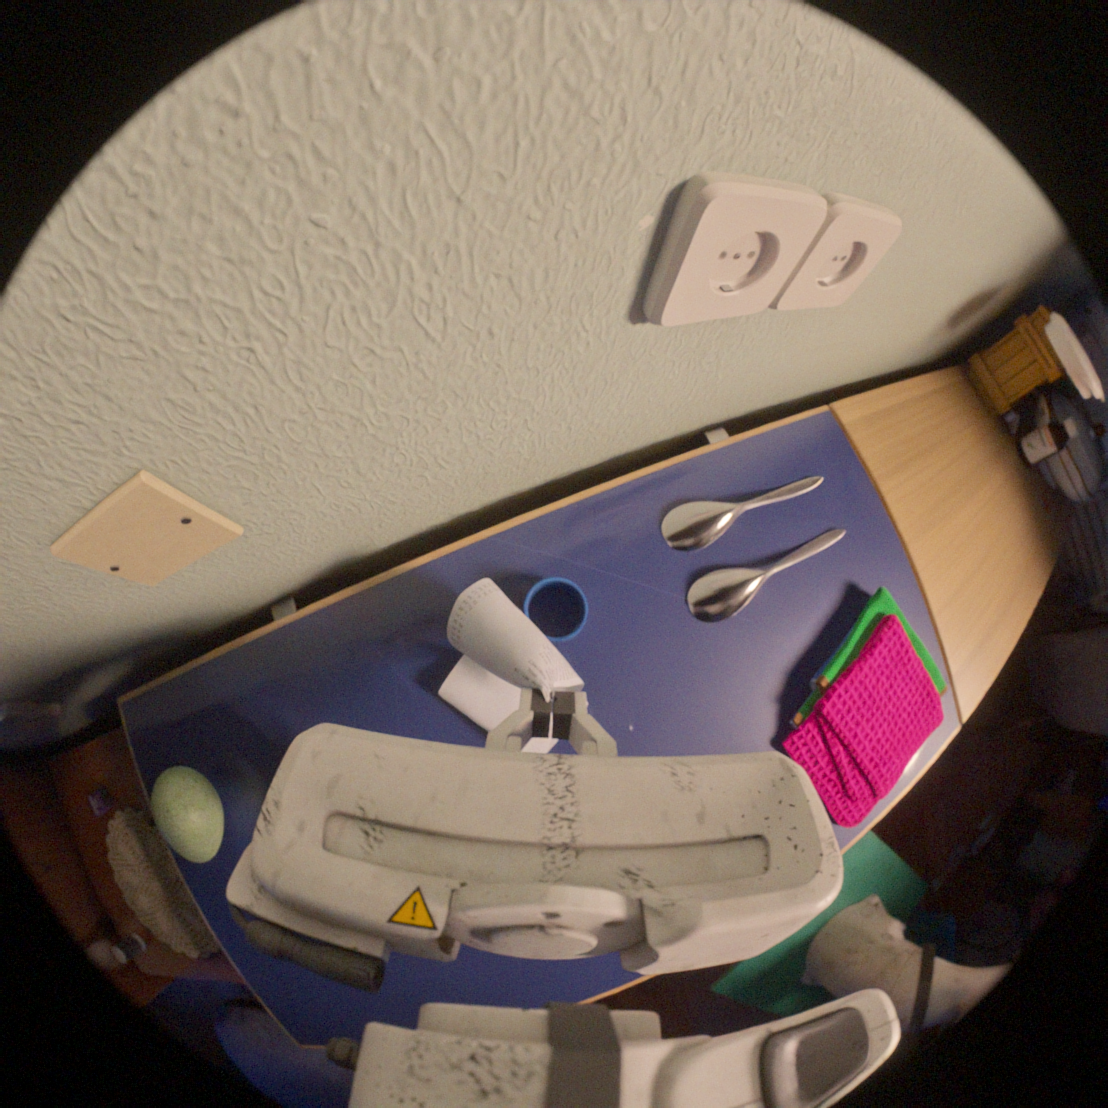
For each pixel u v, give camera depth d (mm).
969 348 461
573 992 211
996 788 996
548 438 264
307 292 95
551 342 173
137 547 137
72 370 58
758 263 151
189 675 245
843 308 225
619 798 123
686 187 105
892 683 262
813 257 145
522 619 217
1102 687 366
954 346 416
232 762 234
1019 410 442
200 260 64
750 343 239
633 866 101
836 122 74
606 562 295
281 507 192
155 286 61
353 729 140
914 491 344
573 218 110
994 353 356
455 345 150
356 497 224
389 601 276
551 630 280
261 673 254
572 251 125
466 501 303
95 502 104
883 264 177
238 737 240
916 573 324
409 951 84
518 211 100
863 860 417
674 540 298
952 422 386
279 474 168
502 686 263
